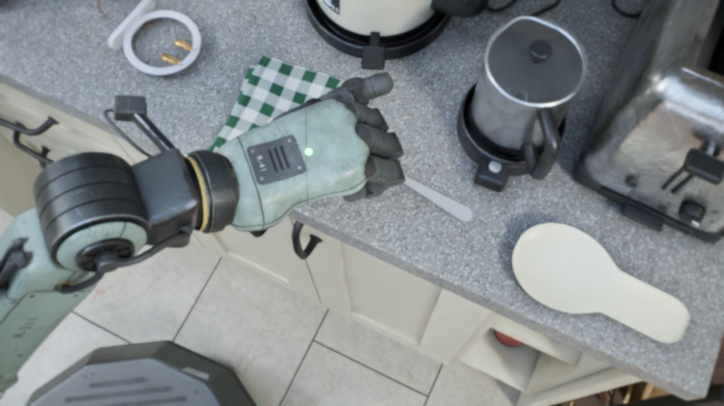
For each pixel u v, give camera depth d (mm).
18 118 1193
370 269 972
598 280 651
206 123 730
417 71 753
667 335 634
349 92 568
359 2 689
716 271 662
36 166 1563
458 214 685
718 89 524
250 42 770
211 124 730
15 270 458
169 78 752
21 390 1502
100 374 1262
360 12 702
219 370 1315
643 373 637
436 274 665
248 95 728
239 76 752
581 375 1007
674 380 623
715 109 519
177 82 750
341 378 1509
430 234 680
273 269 1348
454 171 706
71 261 439
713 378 734
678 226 661
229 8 788
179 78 752
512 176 703
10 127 1018
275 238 1044
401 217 687
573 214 687
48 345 1541
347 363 1522
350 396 1494
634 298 644
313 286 1264
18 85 767
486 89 608
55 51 768
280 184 502
